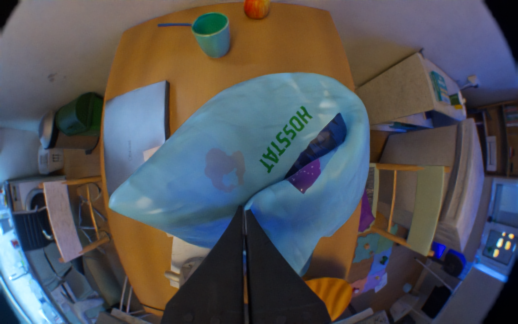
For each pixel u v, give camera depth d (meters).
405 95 0.516
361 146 0.122
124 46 0.324
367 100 0.844
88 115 0.614
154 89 0.309
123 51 0.325
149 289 0.341
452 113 0.357
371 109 0.821
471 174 0.228
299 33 0.336
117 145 0.309
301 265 0.177
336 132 0.164
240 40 0.333
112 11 0.218
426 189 0.350
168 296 0.342
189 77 0.333
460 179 0.286
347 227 0.348
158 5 0.283
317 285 0.340
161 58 0.330
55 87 0.382
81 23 0.178
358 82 0.873
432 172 0.326
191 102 0.335
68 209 0.360
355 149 0.121
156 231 0.338
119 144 0.309
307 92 0.158
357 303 1.138
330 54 0.339
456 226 0.230
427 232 0.311
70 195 1.044
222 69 0.334
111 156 0.309
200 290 0.059
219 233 0.160
